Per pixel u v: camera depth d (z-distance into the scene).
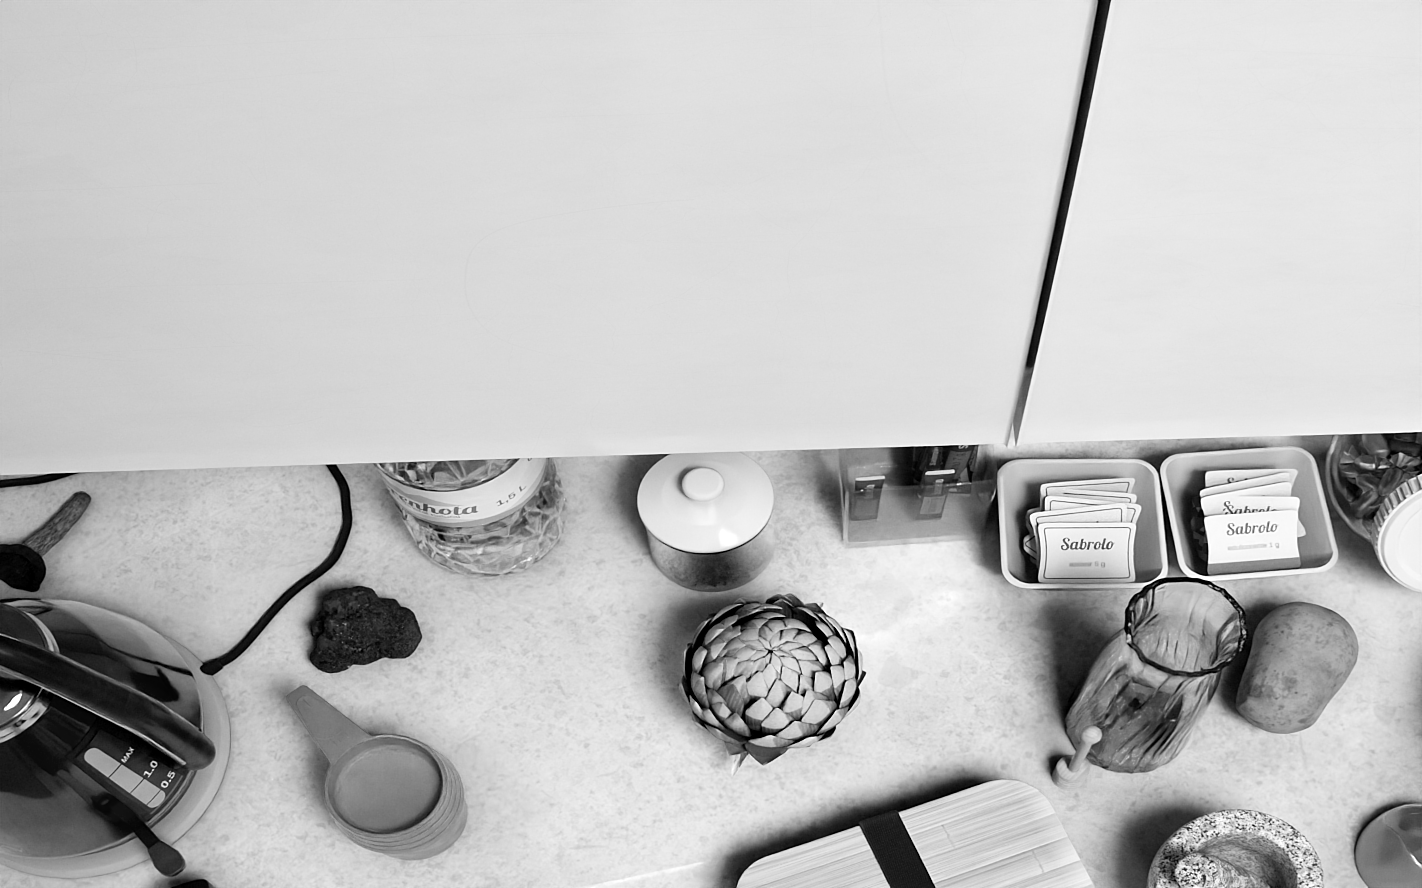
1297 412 0.634
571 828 1.174
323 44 0.441
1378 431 0.648
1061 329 0.579
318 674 1.241
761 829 1.163
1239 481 1.174
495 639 1.242
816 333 0.583
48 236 0.526
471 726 1.214
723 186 0.503
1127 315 0.569
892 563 1.243
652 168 0.494
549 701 1.217
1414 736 1.149
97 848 1.140
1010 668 1.199
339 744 1.122
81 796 1.096
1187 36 0.433
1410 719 1.155
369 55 0.446
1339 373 0.605
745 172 0.496
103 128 0.474
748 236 0.528
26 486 1.332
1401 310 0.562
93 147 0.483
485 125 0.475
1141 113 0.465
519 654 1.235
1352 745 1.151
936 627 1.218
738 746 1.137
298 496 1.308
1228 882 0.997
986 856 1.080
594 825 1.174
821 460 1.285
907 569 1.240
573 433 0.655
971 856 1.081
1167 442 1.268
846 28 0.435
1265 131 0.471
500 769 1.197
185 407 0.636
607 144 0.483
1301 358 0.595
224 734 1.213
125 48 0.441
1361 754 1.147
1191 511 1.231
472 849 1.173
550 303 0.566
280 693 1.236
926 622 1.220
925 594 1.230
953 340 0.587
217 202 0.510
